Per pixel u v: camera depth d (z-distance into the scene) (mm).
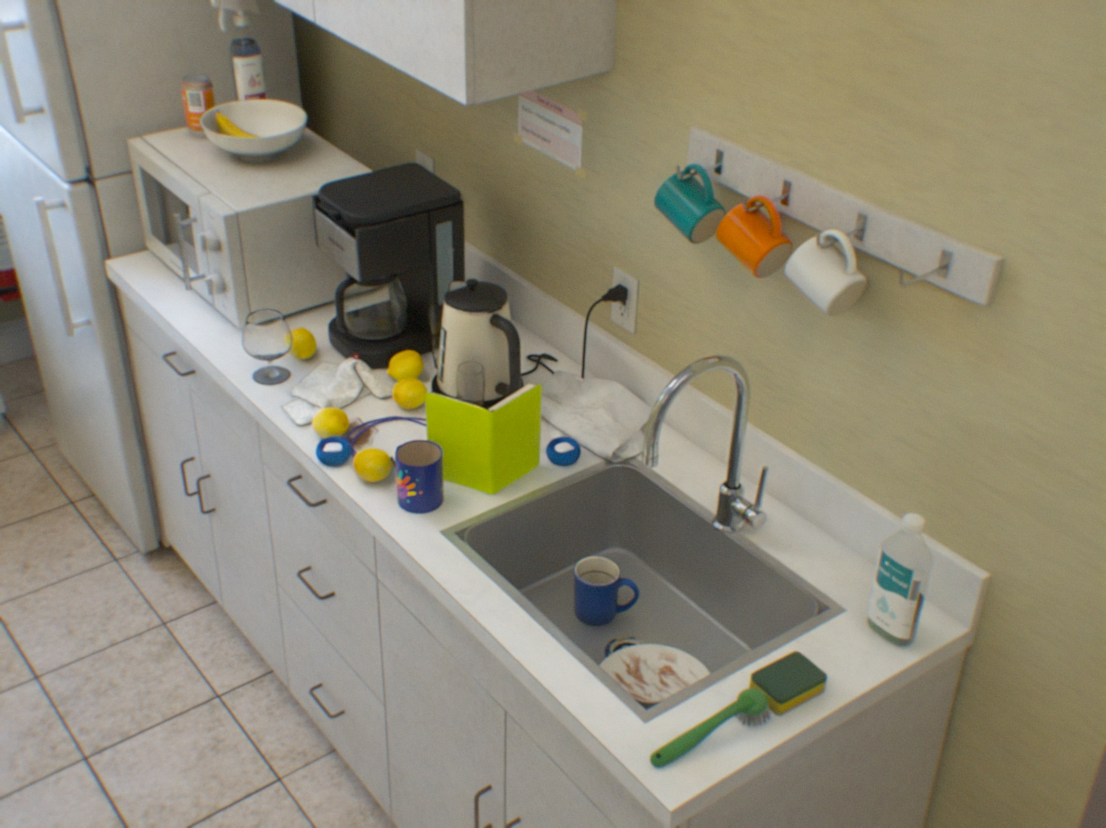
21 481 3865
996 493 1938
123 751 3024
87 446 3618
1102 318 1710
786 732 1862
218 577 3211
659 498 2352
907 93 1838
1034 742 2045
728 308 2278
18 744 3045
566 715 1900
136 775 2967
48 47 2796
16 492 3822
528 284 2755
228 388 2638
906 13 1800
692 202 2137
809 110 1988
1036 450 1857
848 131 1941
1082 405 1775
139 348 3112
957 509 2007
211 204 2655
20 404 4201
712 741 1845
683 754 1814
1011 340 1829
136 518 3465
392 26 2279
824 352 2124
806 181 2015
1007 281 1804
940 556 2041
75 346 3361
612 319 2559
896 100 1856
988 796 2164
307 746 3034
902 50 1823
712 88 2139
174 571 3537
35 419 4132
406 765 2566
